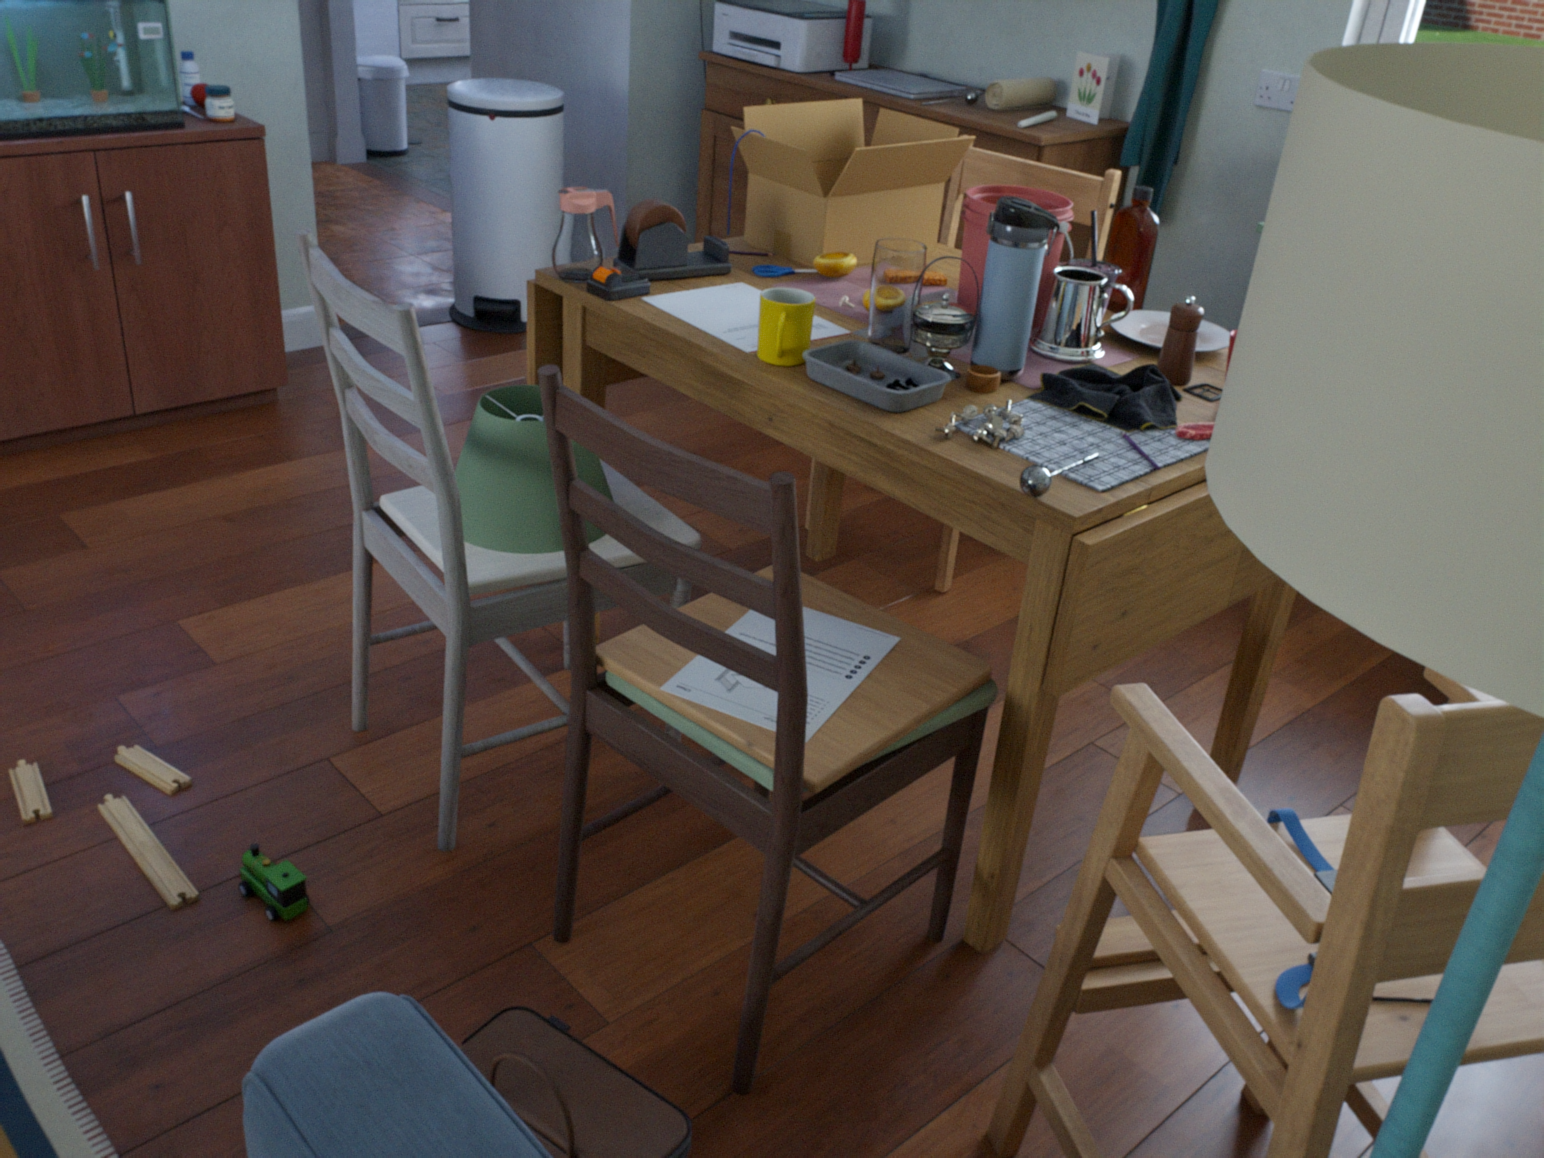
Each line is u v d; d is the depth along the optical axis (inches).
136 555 114.50
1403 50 24.67
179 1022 71.95
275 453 133.95
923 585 120.07
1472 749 40.21
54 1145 64.63
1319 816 94.96
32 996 72.80
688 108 183.71
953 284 97.59
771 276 95.71
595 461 85.05
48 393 128.17
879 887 85.15
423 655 104.38
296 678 100.45
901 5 170.40
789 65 164.14
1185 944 51.41
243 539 118.28
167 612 107.07
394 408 74.51
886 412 74.92
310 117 236.45
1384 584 18.83
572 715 72.72
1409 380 17.98
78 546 115.11
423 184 231.41
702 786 67.24
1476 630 17.92
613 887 83.38
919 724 69.28
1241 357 22.17
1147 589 70.74
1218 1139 70.31
